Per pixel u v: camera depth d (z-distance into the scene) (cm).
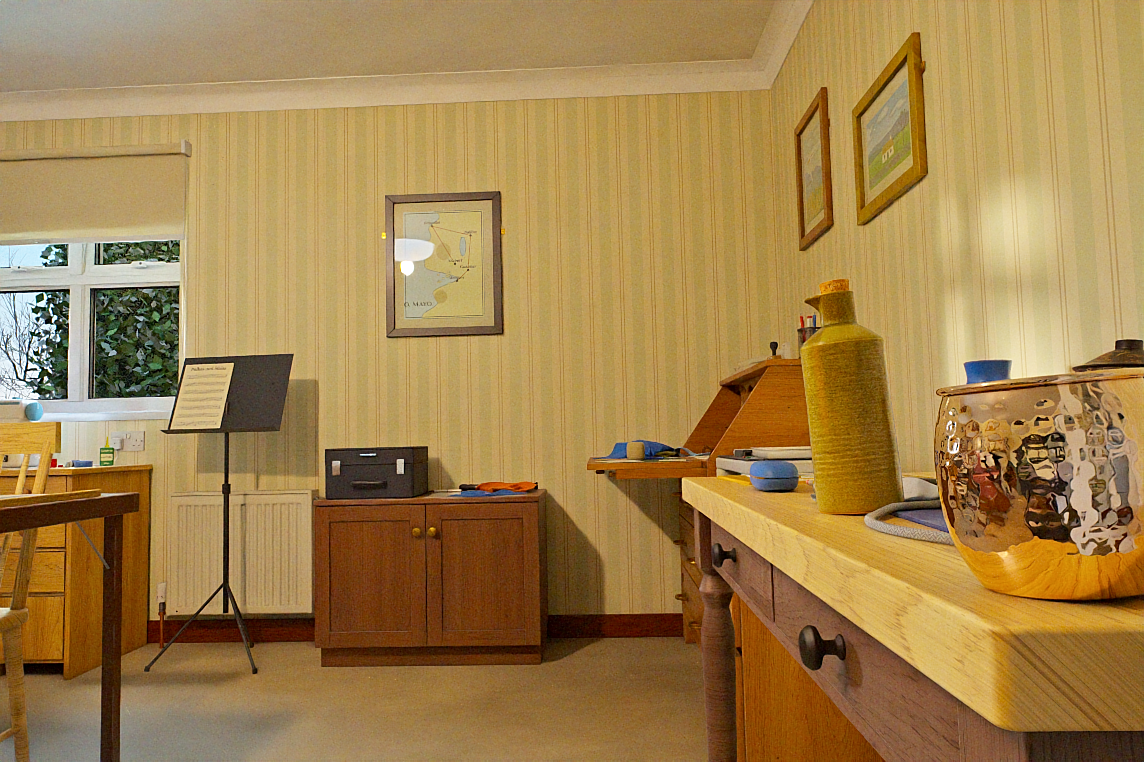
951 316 171.6
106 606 181.7
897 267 201.5
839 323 74.4
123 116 348.7
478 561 286.3
